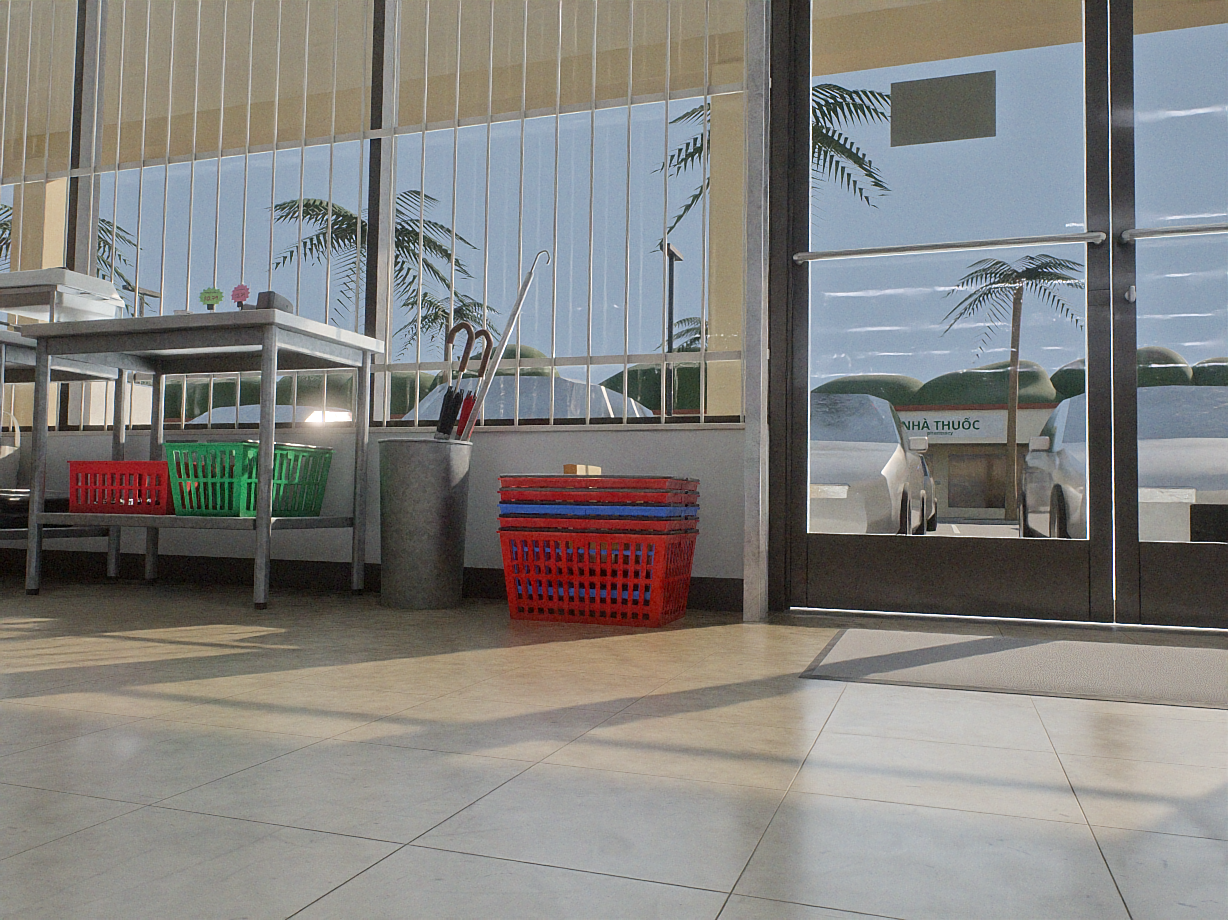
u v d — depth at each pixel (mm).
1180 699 1604
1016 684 1710
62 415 3892
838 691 1660
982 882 820
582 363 3137
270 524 2766
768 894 787
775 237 2967
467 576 3183
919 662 1938
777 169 2976
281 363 3348
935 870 845
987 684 1706
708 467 2937
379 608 2814
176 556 3584
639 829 939
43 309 3452
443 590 2835
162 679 1668
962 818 989
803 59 3001
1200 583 2572
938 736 1343
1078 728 1407
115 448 3573
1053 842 921
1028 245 2708
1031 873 842
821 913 752
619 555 2493
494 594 3147
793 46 2998
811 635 2378
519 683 1685
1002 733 1368
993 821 981
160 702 1482
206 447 2861
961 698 1616
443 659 1927
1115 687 1697
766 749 1256
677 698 1577
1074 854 890
